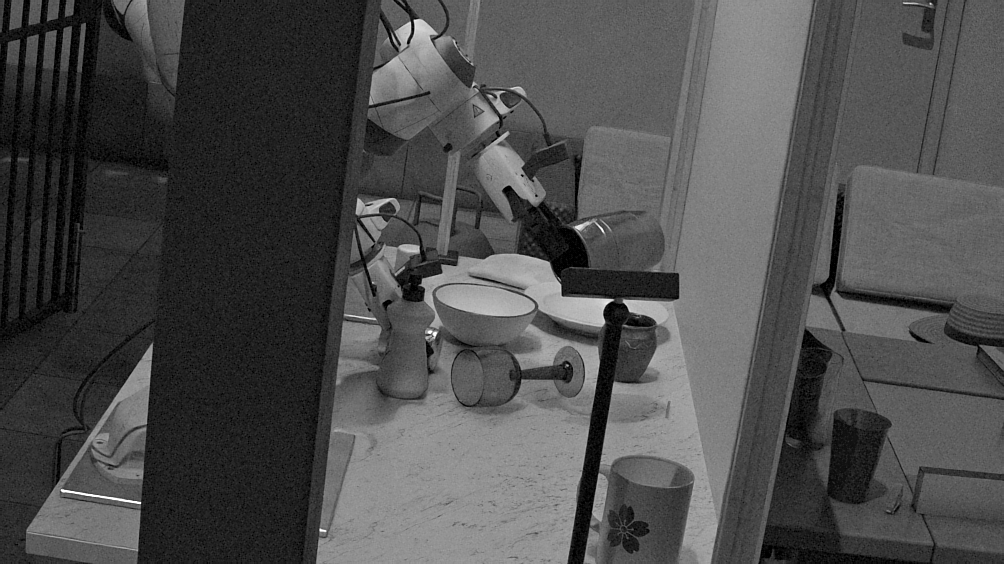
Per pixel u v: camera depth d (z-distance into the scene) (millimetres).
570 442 2497
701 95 3194
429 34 2413
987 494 2610
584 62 6819
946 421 3053
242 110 1003
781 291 1893
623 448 2502
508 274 3173
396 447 2392
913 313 4857
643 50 6799
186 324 1037
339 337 1123
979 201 4904
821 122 1845
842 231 4973
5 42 4383
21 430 4294
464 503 2246
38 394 4533
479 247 4896
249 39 992
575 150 5025
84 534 2004
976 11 6712
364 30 999
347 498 2210
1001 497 2612
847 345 3389
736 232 2505
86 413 4461
